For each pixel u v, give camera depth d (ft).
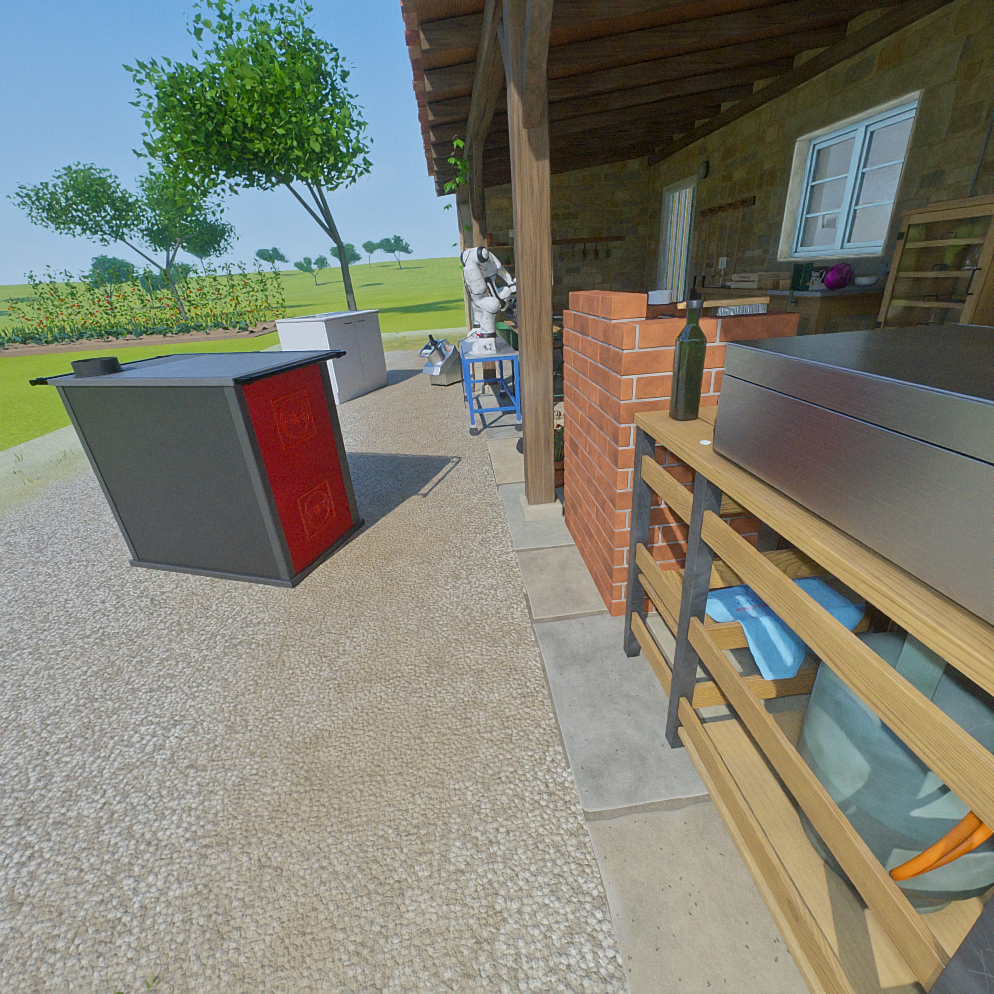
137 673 5.151
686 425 3.595
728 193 17.402
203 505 6.285
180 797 3.845
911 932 1.784
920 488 1.659
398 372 21.314
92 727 4.531
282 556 6.267
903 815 2.360
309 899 3.146
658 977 2.697
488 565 6.653
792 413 2.257
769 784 3.382
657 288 23.958
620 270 25.100
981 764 1.466
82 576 7.041
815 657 4.772
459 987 2.712
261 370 5.662
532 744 4.085
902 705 1.724
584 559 6.495
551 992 2.670
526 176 5.889
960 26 9.398
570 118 15.393
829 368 2.007
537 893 3.100
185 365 6.487
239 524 6.247
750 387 2.558
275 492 6.066
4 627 6.032
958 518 1.540
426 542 7.344
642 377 4.363
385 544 7.366
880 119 11.651
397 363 23.688
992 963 1.477
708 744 3.337
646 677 4.667
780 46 11.897
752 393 2.546
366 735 4.266
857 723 2.449
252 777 3.965
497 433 12.168
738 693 2.839
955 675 2.361
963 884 2.394
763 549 6.587
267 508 5.972
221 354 7.410
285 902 3.138
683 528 5.077
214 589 6.528
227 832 3.570
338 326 15.804
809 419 2.151
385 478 9.849
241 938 2.977
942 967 1.669
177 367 6.352
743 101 15.721
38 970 2.896
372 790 3.800
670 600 3.701
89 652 5.504
